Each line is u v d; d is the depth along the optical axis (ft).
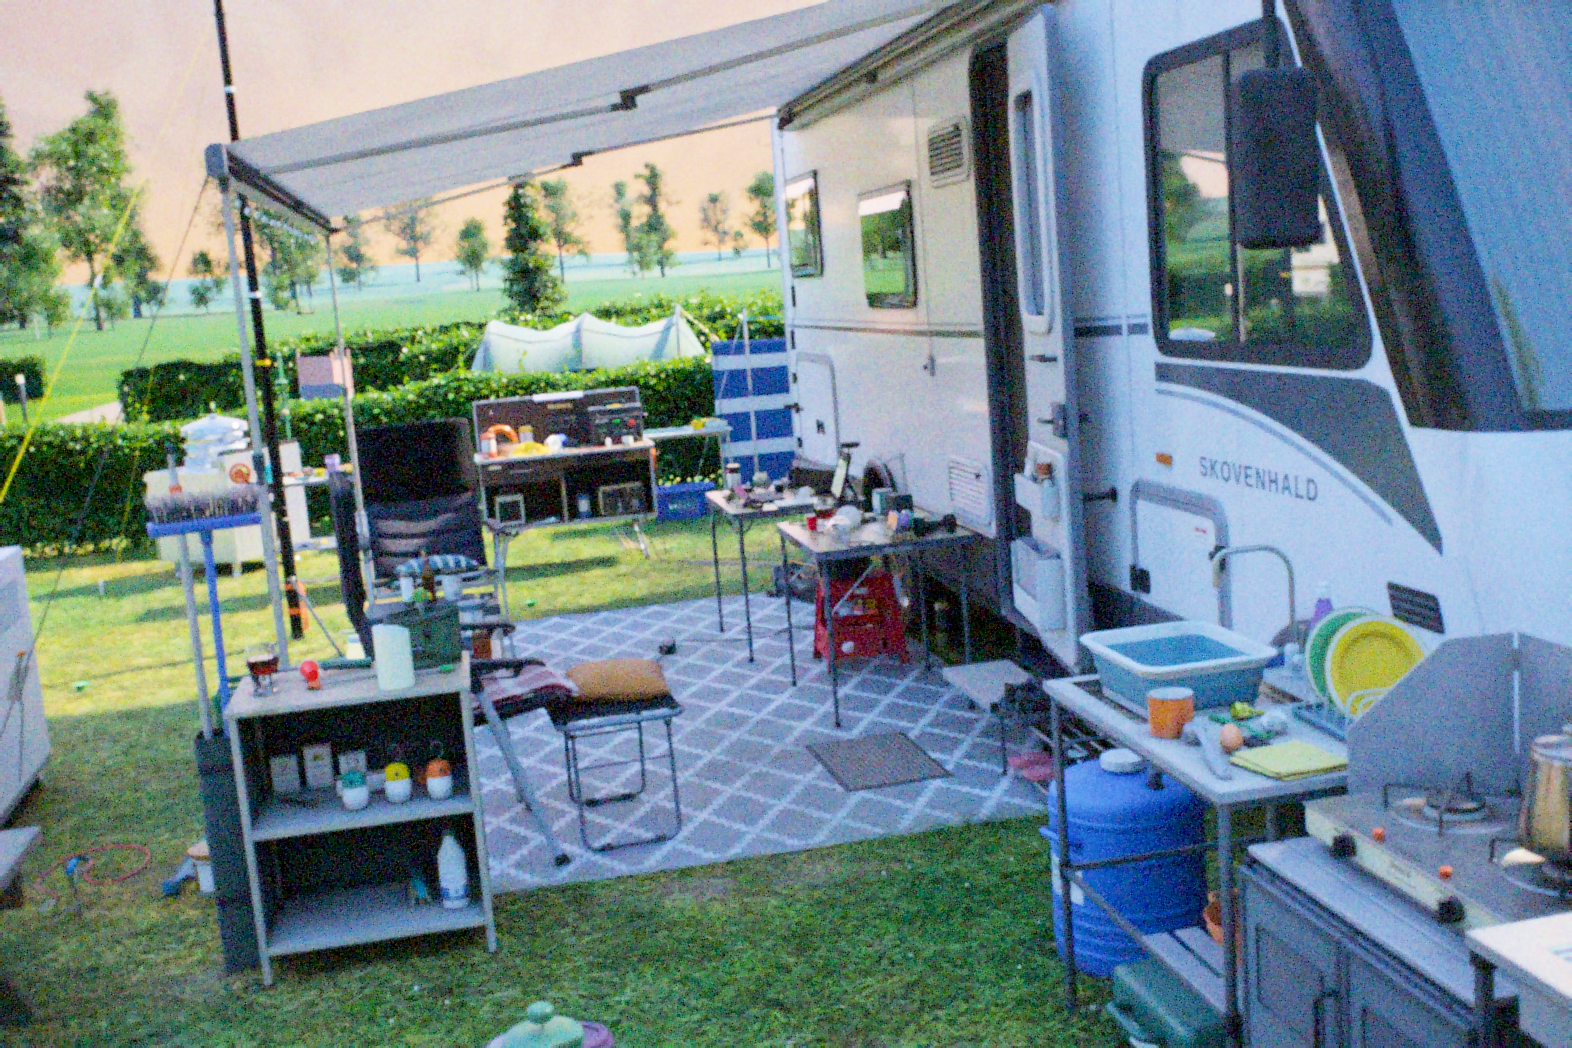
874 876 15.059
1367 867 8.188
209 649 27.924
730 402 41.415
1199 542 14.078
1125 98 14.667
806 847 15.945
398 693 13.493
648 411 42.424
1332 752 9.533
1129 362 15.217
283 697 13.639
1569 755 7.299
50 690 25.804
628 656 24.915
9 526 39.843
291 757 14.480
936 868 14.888
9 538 39.715
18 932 15.405
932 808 16.820
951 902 14.188
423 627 14.248
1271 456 12.707
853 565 22.796
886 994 12.596
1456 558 10.429
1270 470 12.748
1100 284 15.698
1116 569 16.071
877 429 24.852
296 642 27.872
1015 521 19.445
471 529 25.508
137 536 40.295
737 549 33.796
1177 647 11.609
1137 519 15.350
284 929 13.988
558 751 20.018
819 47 19.180
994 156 18.809
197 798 19.139
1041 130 15.368
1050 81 15.008
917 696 21.228
